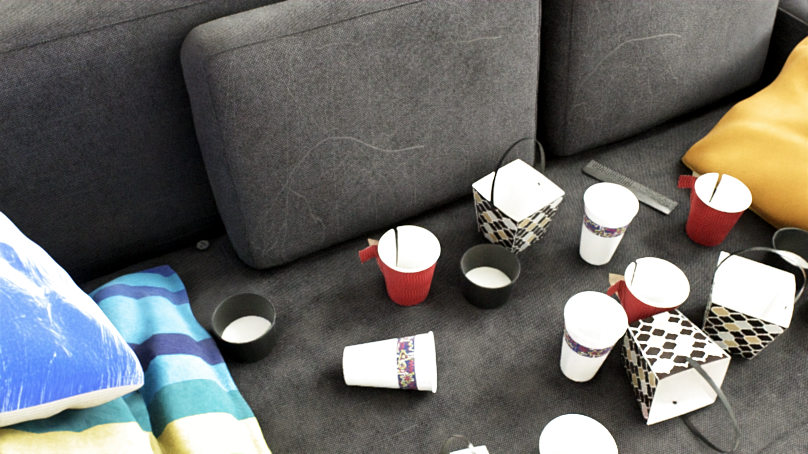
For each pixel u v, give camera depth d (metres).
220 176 0.963
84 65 0.894
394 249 1.054
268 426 0.911
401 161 1.053
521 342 1.008
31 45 0.853
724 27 1.254
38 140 0.927
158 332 0.893
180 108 1.003
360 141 0.998
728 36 1.272
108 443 0.705
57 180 0.981
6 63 0.846
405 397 0.943
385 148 1.028
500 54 1.048
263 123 0.923
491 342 1.008
